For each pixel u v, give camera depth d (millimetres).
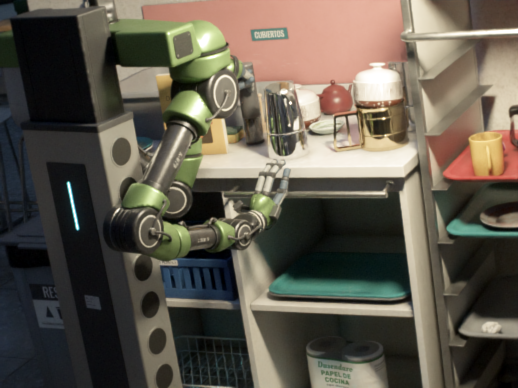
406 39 3023
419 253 3247
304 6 3752
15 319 5049
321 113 3723
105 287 2981
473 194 3490
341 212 3902
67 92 2872
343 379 3532
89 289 3017
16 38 2914
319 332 3898
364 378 3496
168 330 3057
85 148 2873
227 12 3867
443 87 3271
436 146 3222
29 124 2955
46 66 2886
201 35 2869
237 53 3898
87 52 2811
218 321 4233
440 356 3392
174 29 2777
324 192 3190
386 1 3637
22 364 4612
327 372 3556
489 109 3616
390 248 3740
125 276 2933
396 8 3631
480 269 3546
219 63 2884
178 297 3612
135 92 3655
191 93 2893
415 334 3930
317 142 3431
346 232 3917
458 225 3281
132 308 2956
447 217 3296
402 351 3969
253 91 3436
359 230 3896
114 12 2984
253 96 3467
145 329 2992
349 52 3738
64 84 2870
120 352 3025
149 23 2894
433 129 3176
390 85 3214
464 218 3325
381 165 3143
